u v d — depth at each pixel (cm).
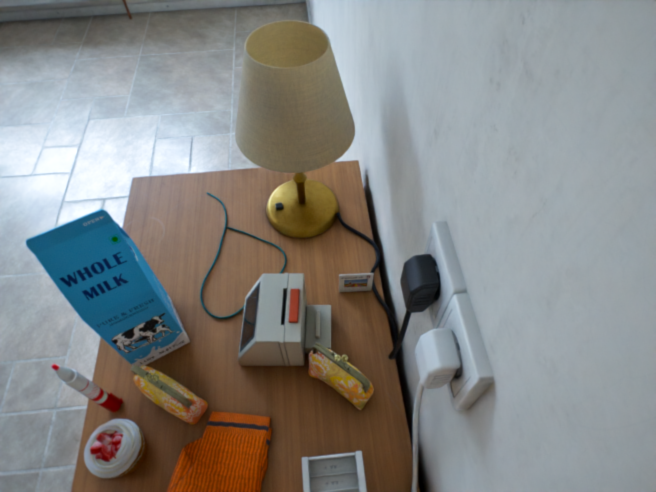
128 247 47.8
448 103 35.9
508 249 27.3
